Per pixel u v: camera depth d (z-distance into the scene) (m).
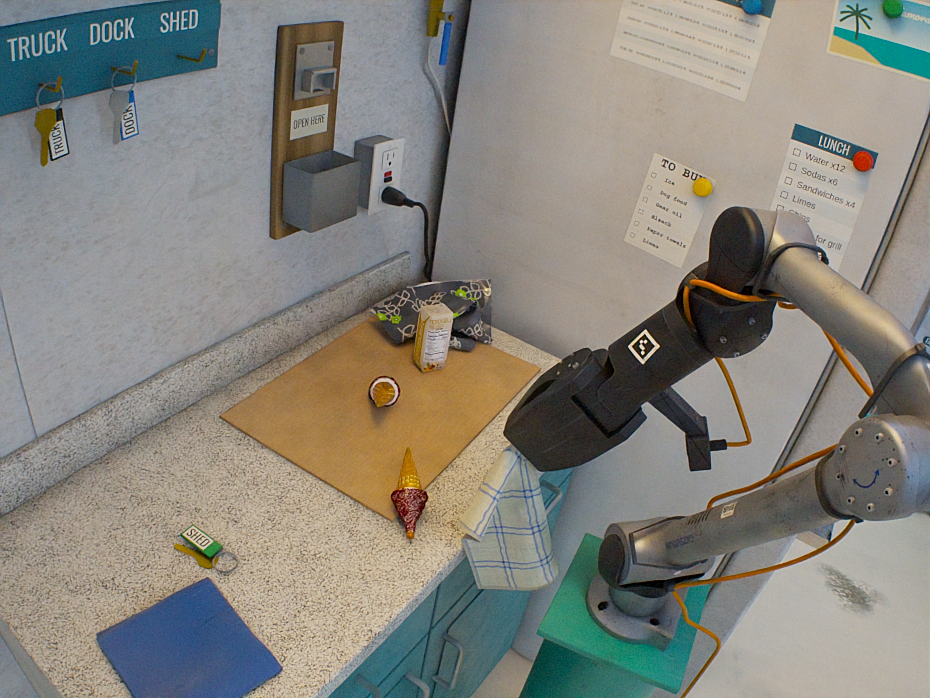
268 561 0.747
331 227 1.069
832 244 0.876
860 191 0.824
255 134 0.850
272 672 0.626
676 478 1.182
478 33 1.047
